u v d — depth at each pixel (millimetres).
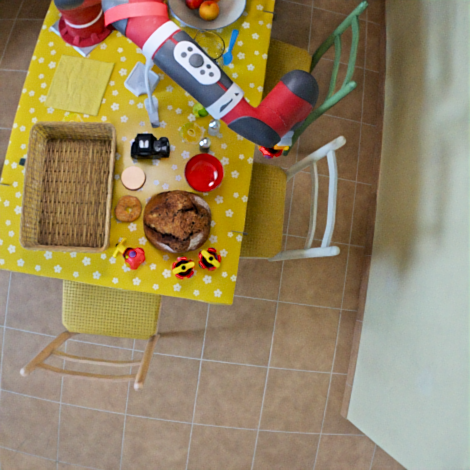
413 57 1945
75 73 1430
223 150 1474
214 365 2164
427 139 1760
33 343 2069
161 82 1466
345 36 2363
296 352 2213
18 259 1375
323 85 2324
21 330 2068
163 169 1448
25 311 2076
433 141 1707
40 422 2043
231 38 1496
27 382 2051
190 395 2141
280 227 1784
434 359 1474
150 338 1792
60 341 1552
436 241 1601
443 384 1382
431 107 1743
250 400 2172
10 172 1389
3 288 2069
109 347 2113
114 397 2098
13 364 2049
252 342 2192
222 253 1451
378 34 2390
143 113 1452
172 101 1466
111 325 1687
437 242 1593
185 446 2120
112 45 1455
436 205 1634
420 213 1758
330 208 1420
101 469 2063
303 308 2232
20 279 2083
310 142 2293
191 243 1372
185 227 1357
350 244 2283
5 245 1372
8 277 2076
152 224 1356
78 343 2096
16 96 2135
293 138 1976
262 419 2172
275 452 2167
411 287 1745
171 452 2109
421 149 1808
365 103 2345
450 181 1548
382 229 2120
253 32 1515
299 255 1587
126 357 2119
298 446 2183
